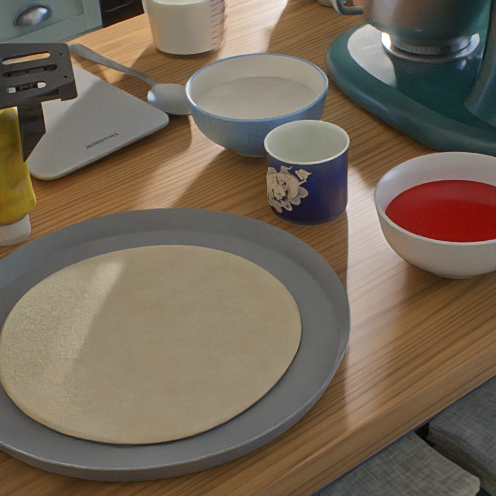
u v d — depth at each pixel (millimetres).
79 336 1004
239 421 922
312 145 1168
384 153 1237
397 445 1199
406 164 1094
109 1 2874
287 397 941
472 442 1211
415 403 948
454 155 1103
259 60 1293
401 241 1017
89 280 1067
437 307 1027
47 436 921
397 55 1330
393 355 979
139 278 1065
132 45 1477
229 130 1189
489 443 1209
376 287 1054
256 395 934
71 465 867
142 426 912
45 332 1011
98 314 1026
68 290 1057
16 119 1064
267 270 1079
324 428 915
